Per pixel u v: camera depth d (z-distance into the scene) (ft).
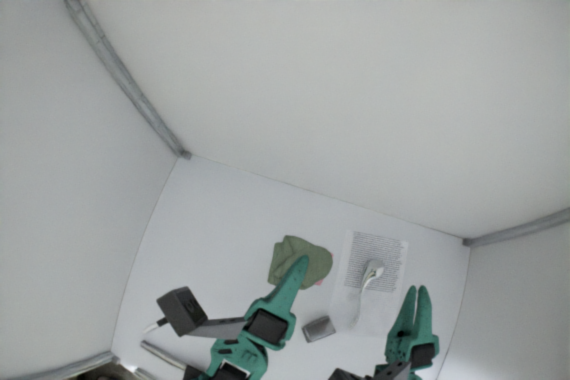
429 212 1.374
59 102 0.651
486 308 1.079
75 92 0.723
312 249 1.582
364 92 0.701
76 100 0.747
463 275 1.480
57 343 0.699
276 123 1.063
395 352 0.612
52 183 0.728
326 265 1.542
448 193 1.061
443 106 0.600
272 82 0.808
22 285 0.528
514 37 0.264
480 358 0.864
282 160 1.423
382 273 1.409
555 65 0.217
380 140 0.907
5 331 0.325
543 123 0.386
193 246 1.614
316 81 0.734
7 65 0.305
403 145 0.874
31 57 0.408
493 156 0.661
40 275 0.663
